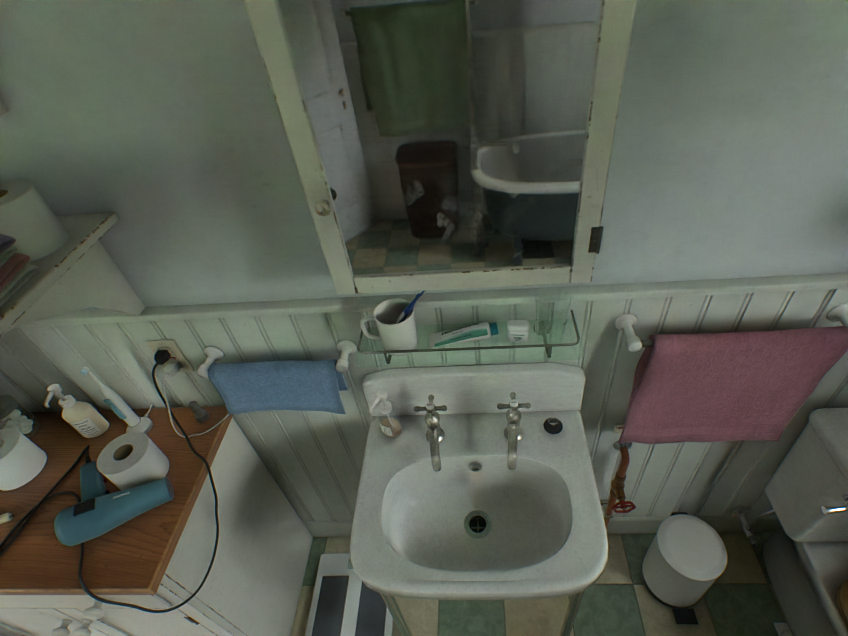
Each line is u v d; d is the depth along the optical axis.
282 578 1.578
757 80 0.717
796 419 1.278
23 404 1.315
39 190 0.873
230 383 1.108
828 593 1.245
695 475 1.492
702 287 0.959
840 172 0.813
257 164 0.828
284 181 0.849
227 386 1.114
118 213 0.902
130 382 1.237
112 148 0.814
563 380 1.137
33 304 0.800
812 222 0.880
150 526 1.041
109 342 1.134
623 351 1.113
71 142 0.809
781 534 1.561
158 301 1.054
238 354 1.152
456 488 1.224
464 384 1.156
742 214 0.872
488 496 1.215
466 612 1.628
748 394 1.070
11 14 0.681
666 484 1.533
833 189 0.835
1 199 0.740
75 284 0.884
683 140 0.782
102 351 1.156
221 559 1.230
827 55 0.692
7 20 0.686
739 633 1.520
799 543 1.351
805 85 0.720
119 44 0.704
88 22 0.686
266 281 1.008
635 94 0.735
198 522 1.140
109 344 1.138
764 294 0.986
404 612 1.644
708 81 0.720
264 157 0.819
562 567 0.950
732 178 0.825
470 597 0.952
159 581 0.974
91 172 0.846
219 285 1.018
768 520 1.675
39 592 0.964
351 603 1.651
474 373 1.132
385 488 1.108
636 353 1.117
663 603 1.591
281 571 1.573
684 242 0.917
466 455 1.154
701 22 0.668
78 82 0.742
